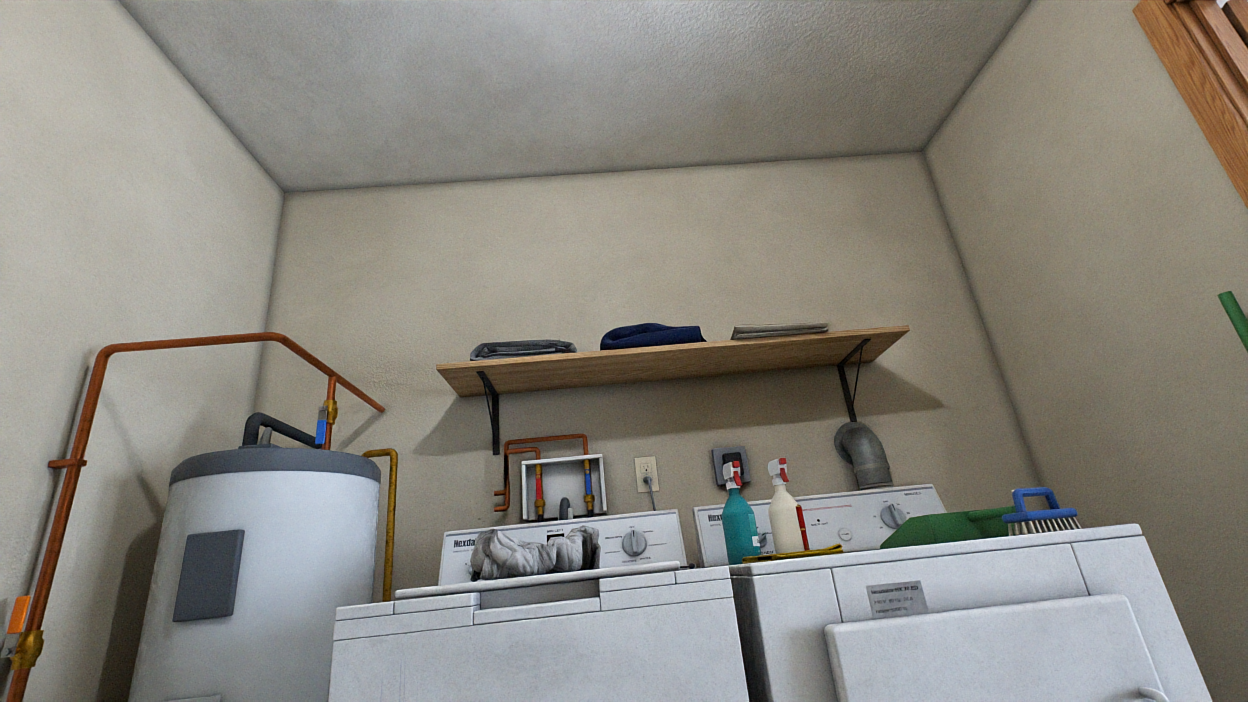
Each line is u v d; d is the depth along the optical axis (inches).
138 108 59.86
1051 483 72.02
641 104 77.98
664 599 38.77
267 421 61.72
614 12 64.92
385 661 37.03
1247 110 48.23
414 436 74.22
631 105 77.97
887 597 39.14
